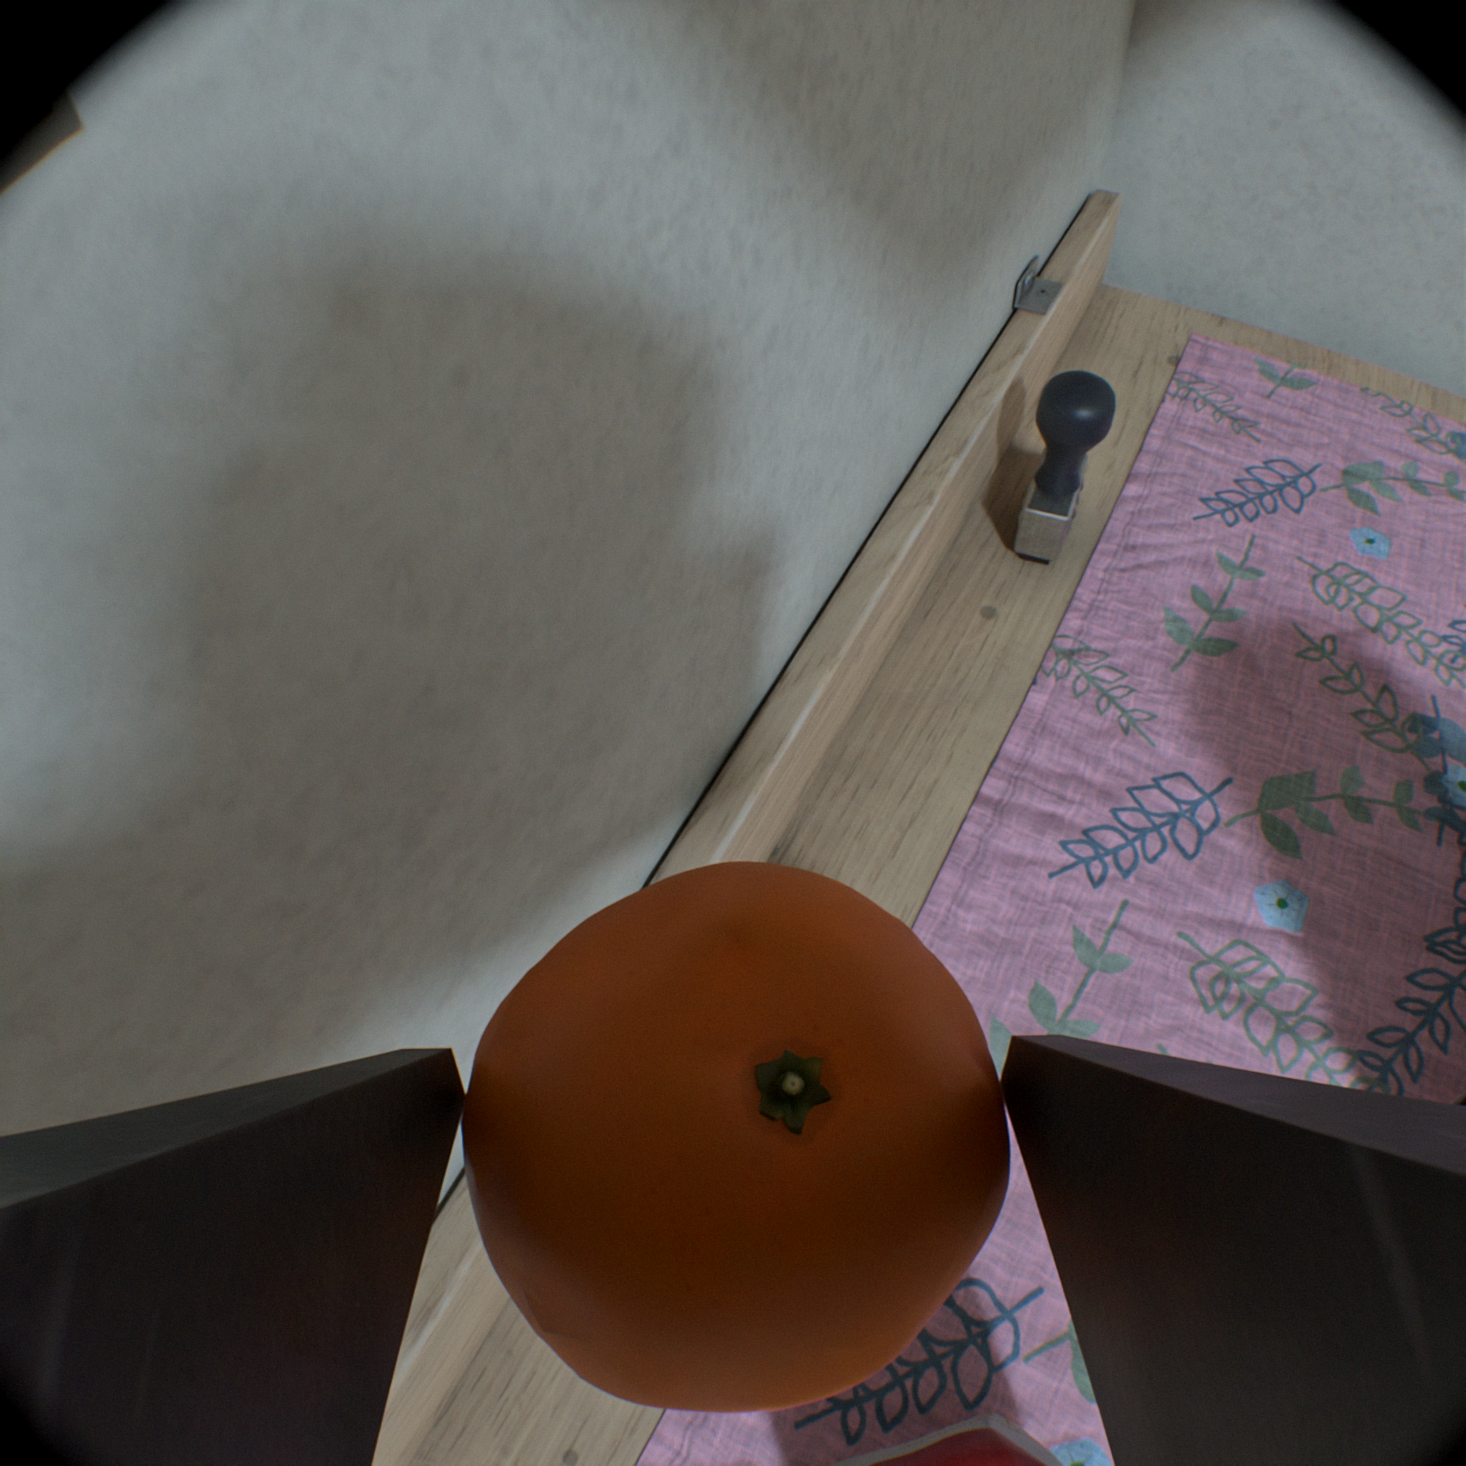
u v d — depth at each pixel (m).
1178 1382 0.063
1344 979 0.309
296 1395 0.061
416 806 0.170
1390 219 0.427
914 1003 0.100
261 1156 0.060
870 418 0.309
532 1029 0.096
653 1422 0.264
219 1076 0.148
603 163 0.140
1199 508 0.424
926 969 0.106
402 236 0.113
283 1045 0.161
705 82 0.152
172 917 0.126
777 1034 0.095
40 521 0.087
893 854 0.352
